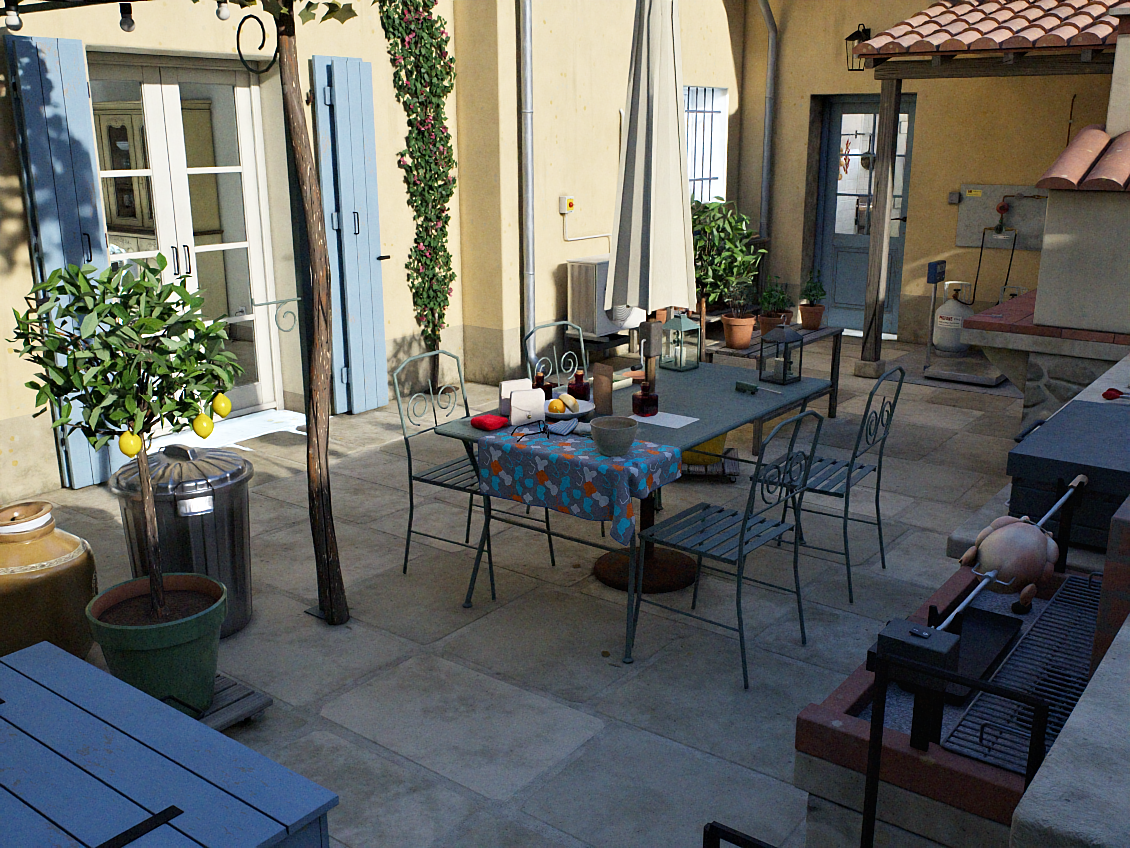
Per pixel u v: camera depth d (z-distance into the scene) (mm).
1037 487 2682
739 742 3288
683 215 4050
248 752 2297
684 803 2993
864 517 5196
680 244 4059
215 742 2334
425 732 3344
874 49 7258
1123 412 3067
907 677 1714
